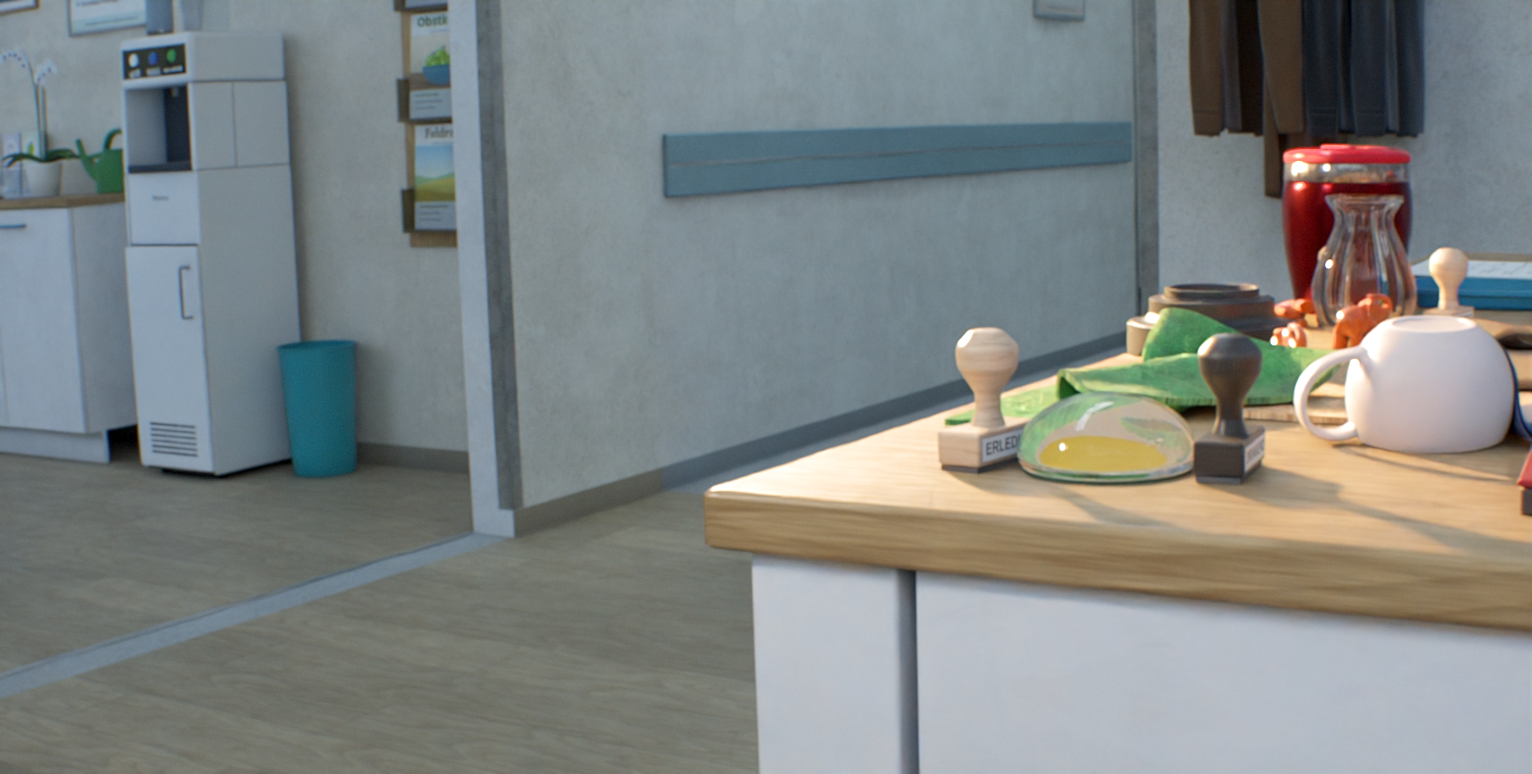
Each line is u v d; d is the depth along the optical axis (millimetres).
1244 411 1051
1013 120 6469
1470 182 3624
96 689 3099
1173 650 793
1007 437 923
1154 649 797
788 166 5160
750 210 5039
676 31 4681
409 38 4927
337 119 5127
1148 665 800
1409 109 3481
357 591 3773
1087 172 7080
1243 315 1247
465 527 4372
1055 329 6897
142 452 5163
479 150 4128
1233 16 3430
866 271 5620
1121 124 7313
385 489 4869
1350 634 752
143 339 5084
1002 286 6469
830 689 885
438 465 5130
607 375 4531
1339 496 832
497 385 4206
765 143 5049
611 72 4459
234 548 4196
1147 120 3949
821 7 5292
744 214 5015
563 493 4409
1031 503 837
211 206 4945
